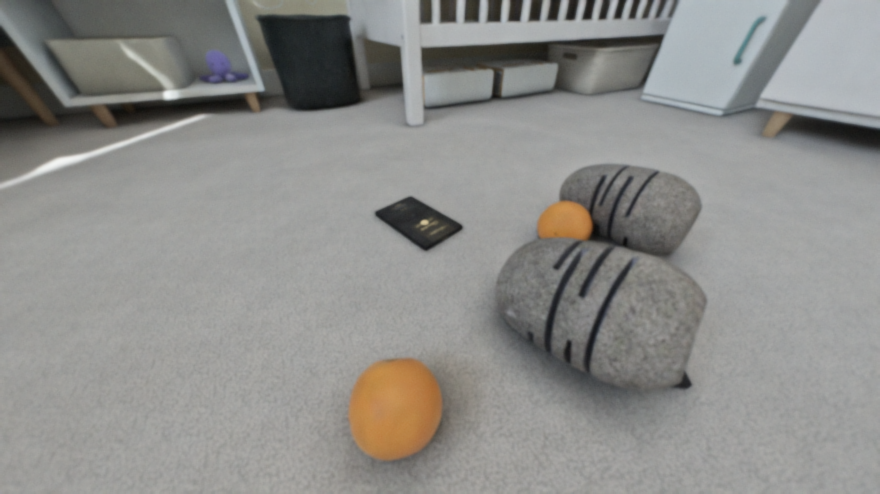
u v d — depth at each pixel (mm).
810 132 809
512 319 277
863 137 773
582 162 663
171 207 517
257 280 373
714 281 367
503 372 275
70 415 249
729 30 864
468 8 1385
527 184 579
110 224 476
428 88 1000
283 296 351
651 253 375
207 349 296
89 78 807
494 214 493
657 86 1066
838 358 285
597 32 1001
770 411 248
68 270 391
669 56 1010
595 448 227
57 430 240
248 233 454
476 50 1512
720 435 234
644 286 210
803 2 790
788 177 594
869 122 627
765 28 802
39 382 272
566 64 1243
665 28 1128
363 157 695
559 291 252
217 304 343
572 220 369
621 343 205
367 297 349
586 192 389
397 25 795
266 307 338
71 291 361
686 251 413
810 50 656
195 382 270
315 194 552
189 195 551
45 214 501
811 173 607
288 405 253
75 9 886
